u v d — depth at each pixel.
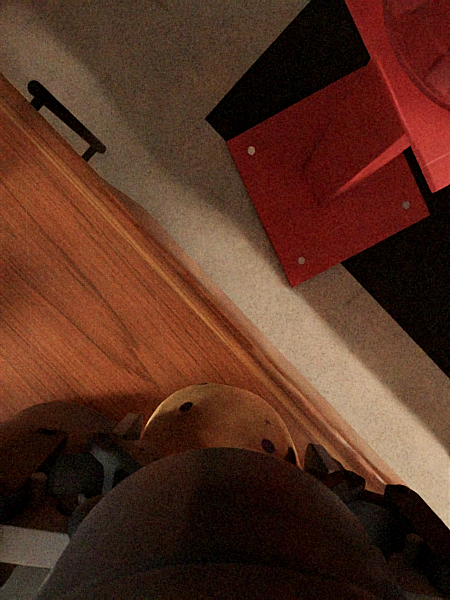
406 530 0.145
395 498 0.161
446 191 1.196
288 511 0.074
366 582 0.062
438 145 0.412
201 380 0.321
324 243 1.204
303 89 1.192
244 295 1.236
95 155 1.226
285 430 0.222
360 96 0.656
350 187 1.107
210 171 1.218
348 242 1.202
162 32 1.200
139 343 0.321
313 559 0.061
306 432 0.321
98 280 0.319
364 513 0.169
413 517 0.147
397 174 1.187
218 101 1.206
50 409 0.299
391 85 0.411
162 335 0.320
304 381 0.997
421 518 0.147
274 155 1.194
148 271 0.318
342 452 0.321
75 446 0.175
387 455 1.250
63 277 0.320
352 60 1.185
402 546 0.147
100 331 0.321
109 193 0.318
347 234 1.201
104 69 1.211
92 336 0.322
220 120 1.206
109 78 1.212
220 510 0.070
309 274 1.211
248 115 1.201
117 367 0.323
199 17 1.194
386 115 0.605
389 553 0.164
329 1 1.177
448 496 1.252
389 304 1.223
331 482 0.152
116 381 0.323
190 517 0.068
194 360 0.320
